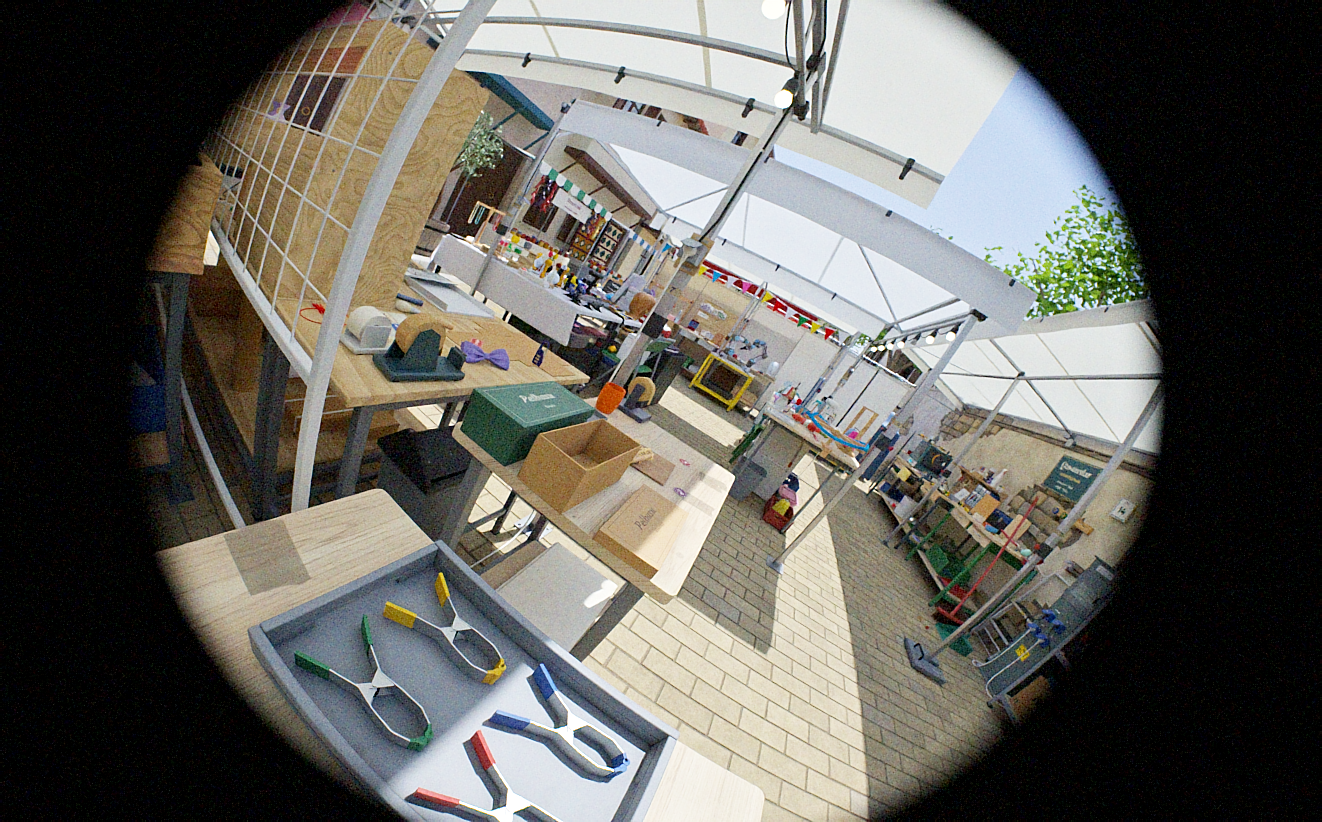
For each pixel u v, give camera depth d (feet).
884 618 6.770
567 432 1.925
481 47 6.090
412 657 0.885
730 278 18.905
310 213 1.884
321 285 2.230
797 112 3.164
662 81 4.900
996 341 9.764
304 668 0.682
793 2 1.859
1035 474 9.759
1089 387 6.742
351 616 0.888
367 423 1.819
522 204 8.226
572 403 2.262
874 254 9.586
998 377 10.552
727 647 4.377
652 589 1.557
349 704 0.676
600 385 12.032
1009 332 5.020
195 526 2.262
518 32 5.254
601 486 1.974
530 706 0.924
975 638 7.631
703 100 4.807
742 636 4.685
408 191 2.354
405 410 4.726
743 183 3.385
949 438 16.908
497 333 3.629
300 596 0.878
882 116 3.607
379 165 1.079
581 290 8.666
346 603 0.876
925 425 20.561
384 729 0.649
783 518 8.405
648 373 11.328
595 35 4.665
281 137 1.939
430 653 0.925
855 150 4.180
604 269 29.497
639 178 11.629
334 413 3.650
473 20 0.927
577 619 3.124
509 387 2.017
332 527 1.152
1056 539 4.704
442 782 0.622
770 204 10.641
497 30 5.392
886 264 9.286
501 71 6.066
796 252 11.993
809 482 13.809
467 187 20.388
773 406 9.041
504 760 0.743
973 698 5.120
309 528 1.091
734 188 3.421
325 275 2.215
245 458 2.707
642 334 3.931
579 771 0.796
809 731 3.509
